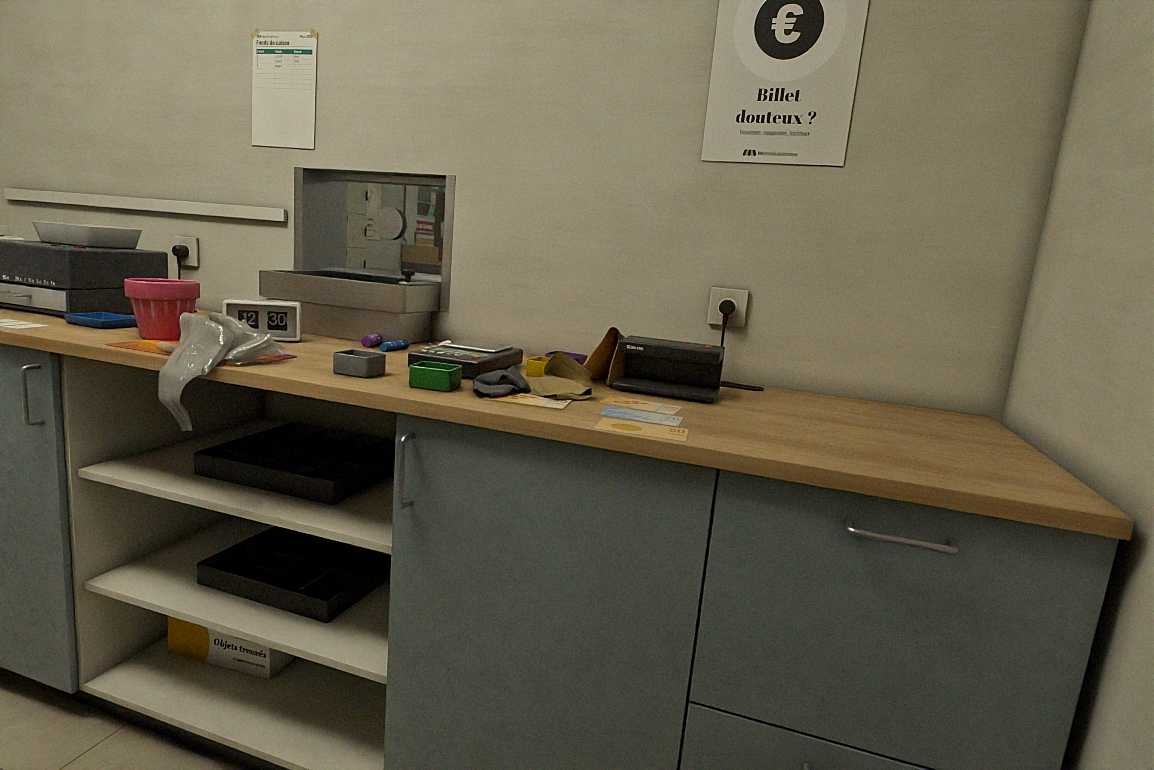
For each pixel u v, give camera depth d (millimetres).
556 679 1119
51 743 1492
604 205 1578
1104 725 846
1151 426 838
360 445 1734
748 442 1011
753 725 1020
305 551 1740
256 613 1449
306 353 1432
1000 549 875
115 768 1440
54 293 1625
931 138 1346
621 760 1103
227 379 1220
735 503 977
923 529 901
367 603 1526
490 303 1709
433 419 1118
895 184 1379
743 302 1498
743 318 1503
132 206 2015
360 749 1423
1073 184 1190
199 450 1650
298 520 1300
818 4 1371
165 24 1897
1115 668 840
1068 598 858
